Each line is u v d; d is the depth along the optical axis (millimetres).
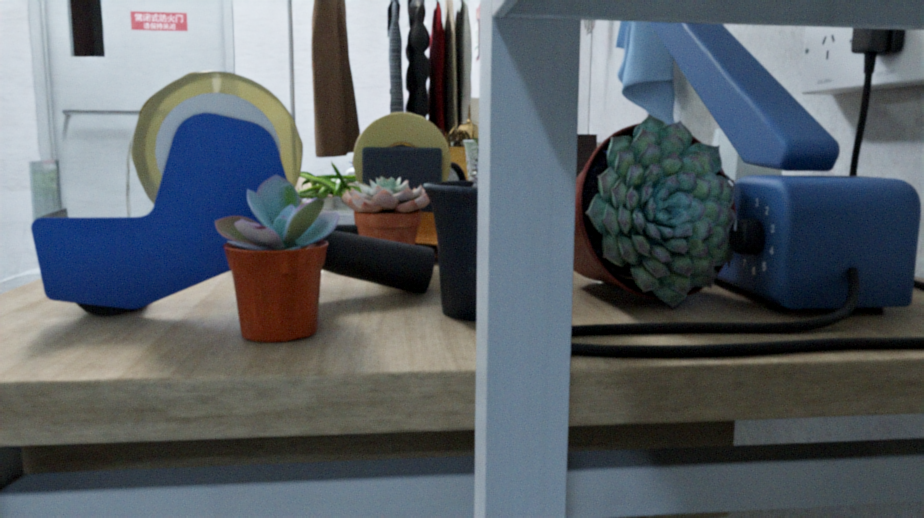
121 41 3903
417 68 2201
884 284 441
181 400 318
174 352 355
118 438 317
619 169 452
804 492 403
